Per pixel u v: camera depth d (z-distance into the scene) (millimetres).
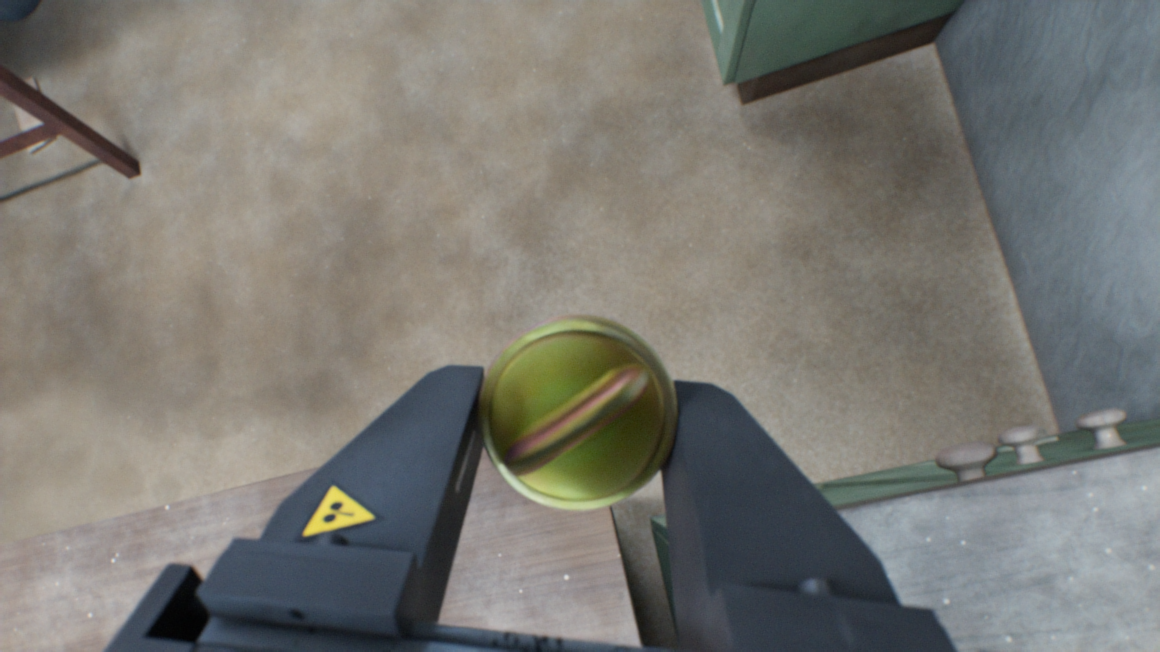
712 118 1185
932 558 273
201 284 1408
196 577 103
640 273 1192
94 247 1482
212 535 330
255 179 1398
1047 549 264
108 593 342
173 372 1406
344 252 1335
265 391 1351
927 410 1065
